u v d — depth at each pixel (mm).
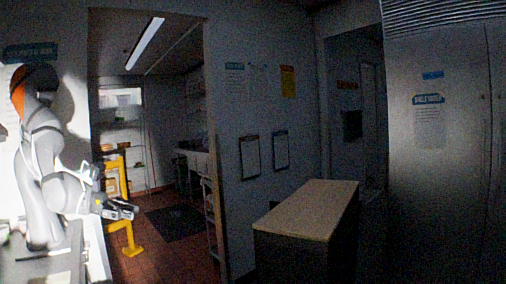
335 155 3132
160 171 5659
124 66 4345
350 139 3252
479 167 996
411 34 1279
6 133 971
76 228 1135
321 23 2711
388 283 1488
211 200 4091
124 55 3672
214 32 1946
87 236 1325
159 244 3034
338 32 2544
